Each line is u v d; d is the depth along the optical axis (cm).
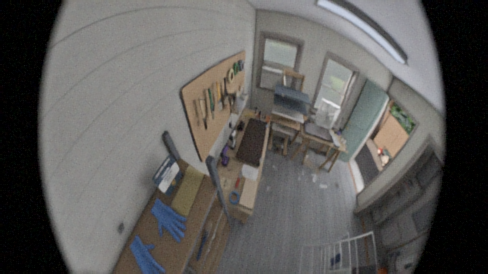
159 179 36.8
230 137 133.2
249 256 122.9
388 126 197.0
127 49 20.8
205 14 54.6
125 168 27.2
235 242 136.6
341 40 118.7
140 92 31.0
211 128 96.9
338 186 185.7
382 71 89.6
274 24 159.3
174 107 52.5
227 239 138.9
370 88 115.7
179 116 58.0
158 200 40.2
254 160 129.5
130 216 27.8
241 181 118.6
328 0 41.8
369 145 269.0
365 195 129.8
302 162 232.7
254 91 251.1
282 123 216.7
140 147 34.6
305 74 184.7
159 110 42.9
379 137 248.5
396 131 150.8
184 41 47.0
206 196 47.1
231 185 114.9
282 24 154.0
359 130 167.5
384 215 76.1
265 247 131.2
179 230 34.4
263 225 154.6
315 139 182.0
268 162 238.8
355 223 120.6
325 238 123.5
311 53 159.1
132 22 18.9
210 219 65.0
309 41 149.7
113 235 17.0
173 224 35.5
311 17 114.3
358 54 110.8
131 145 30.0
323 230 133.8
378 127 259.7
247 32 140.9
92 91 11.9
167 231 33.3
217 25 70.4
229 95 114.7
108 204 17.9
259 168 130.2
